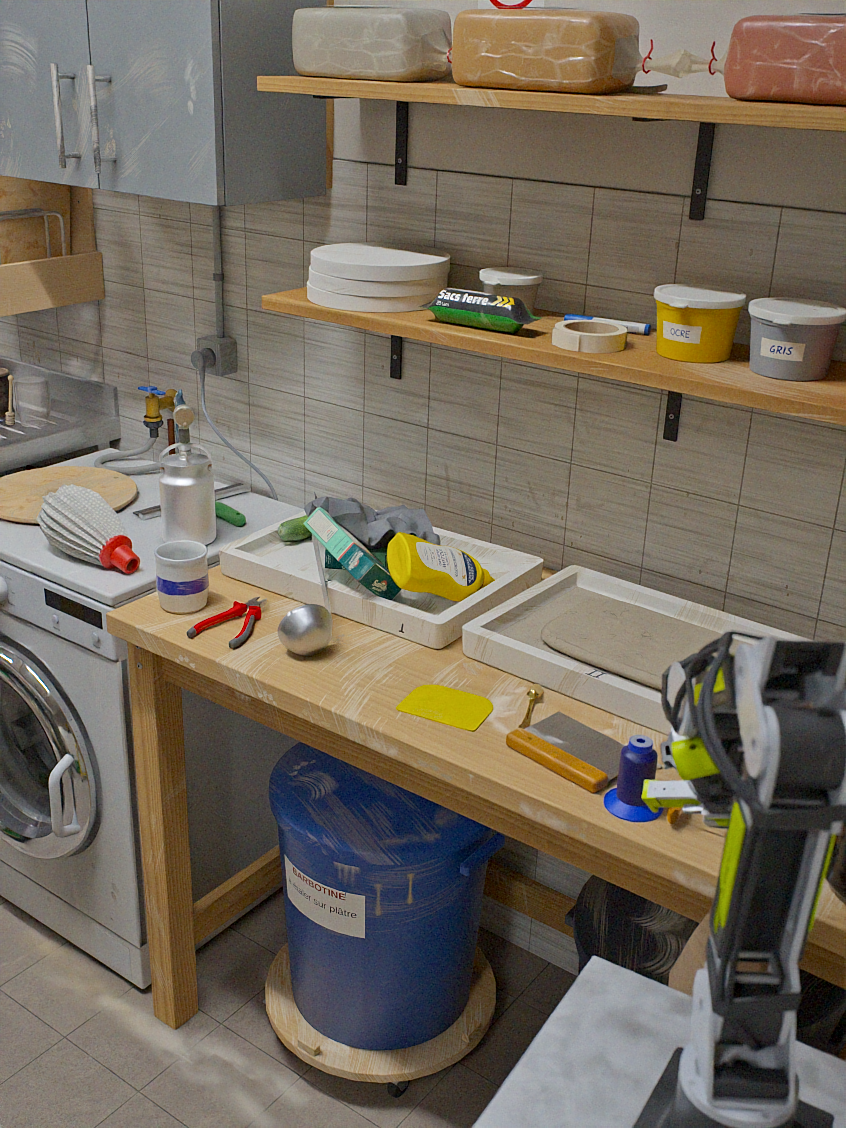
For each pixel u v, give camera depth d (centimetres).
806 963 137.2
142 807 206.5
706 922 132.5
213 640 183.1
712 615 186.0
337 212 217.1
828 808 83.1
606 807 145.8
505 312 177.4
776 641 83.7
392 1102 209.3
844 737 82.1
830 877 131.6
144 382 262.9
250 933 247.5
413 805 197.3
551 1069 107.9
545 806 147.3
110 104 202.0
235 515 225.0
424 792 166.2
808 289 171.0
